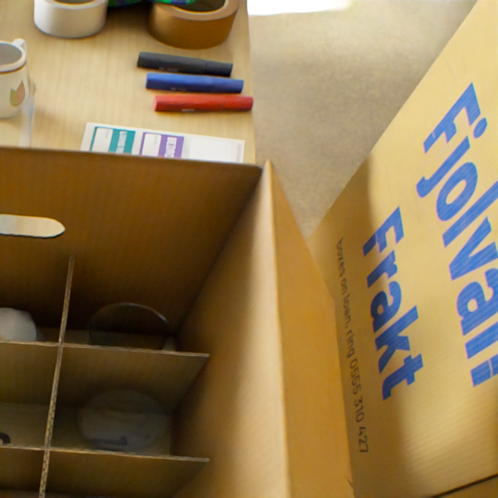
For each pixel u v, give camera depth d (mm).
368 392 843
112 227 550
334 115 2015
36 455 518
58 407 682
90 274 621
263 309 430
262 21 2212
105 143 870
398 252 813
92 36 973
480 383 626
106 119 894
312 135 1970
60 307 686
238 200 508
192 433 596
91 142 869
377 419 811
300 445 395
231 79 912
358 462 846
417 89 816
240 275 498
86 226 551
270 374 400
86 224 548
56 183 503
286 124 1987
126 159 474
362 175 943
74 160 478
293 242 495
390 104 2049
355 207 952
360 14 2253
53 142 869
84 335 724
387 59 2149
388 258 836
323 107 2029
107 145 868
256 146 1939
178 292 642
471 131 691
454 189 709
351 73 2109
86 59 949
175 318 692
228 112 911
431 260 737
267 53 2136
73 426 673
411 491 718
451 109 735
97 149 864
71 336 722
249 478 415
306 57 2136
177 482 571
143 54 930
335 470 489
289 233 486
